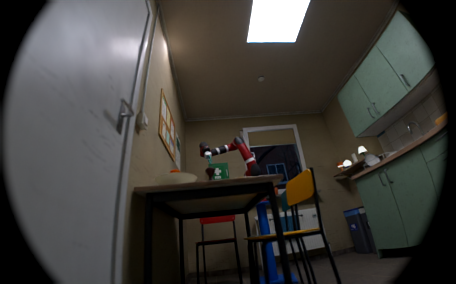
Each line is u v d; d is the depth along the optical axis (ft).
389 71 5.799
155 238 3.989
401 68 5.314
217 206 5.295
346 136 9.944
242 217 9.044
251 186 3.333
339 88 10.129
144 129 3.690
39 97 1.329
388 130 7.233
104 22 2.408
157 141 4.899
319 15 6.451
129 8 3.335
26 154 1.176
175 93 8.490
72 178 1.681
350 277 4.550
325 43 7.573
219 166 9.738
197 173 9.975
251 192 3.285
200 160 10.316
